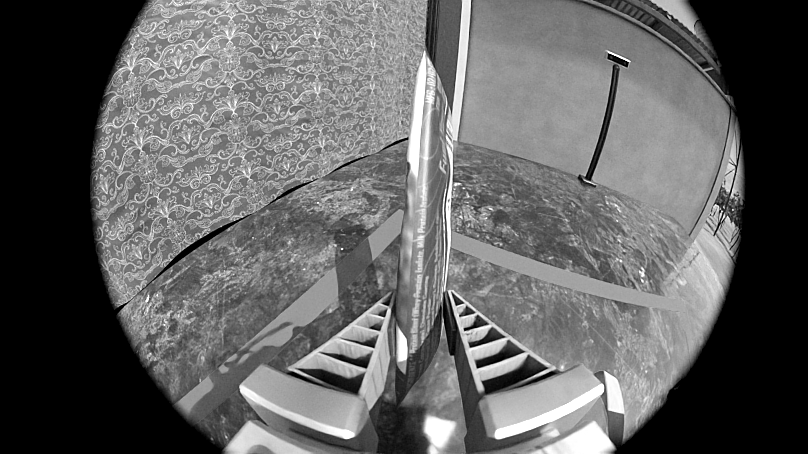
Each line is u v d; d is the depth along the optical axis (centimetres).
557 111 111.1
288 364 9.9
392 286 19.8
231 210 23.7
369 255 23.5
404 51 55.0
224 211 22.6
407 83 62.8
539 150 130.0
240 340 9.8
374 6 35.3
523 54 105.7
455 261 23.6
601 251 23.6
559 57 93.0
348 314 16.1
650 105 63.1
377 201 34.4
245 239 21.7
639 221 30.8
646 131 72.6
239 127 21.4
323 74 32.6
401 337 6.1
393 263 22.8
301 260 21.0
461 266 22.9
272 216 27.4
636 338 8.4
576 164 117.6
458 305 7.2
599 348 10.0
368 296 18.3
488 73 125.0
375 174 43.9
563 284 19.2
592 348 10.4
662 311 8.8
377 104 50.6
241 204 25.1
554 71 99.8
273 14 18.2
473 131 151.2
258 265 18.6
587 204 38.0
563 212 34.5
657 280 14.1
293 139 33.0
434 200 7.8
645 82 59.0
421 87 8.6
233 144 21.3
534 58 103.0
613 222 31.0
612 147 95.7
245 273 16.9
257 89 22.3
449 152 11.1
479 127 147.3
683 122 43.4
